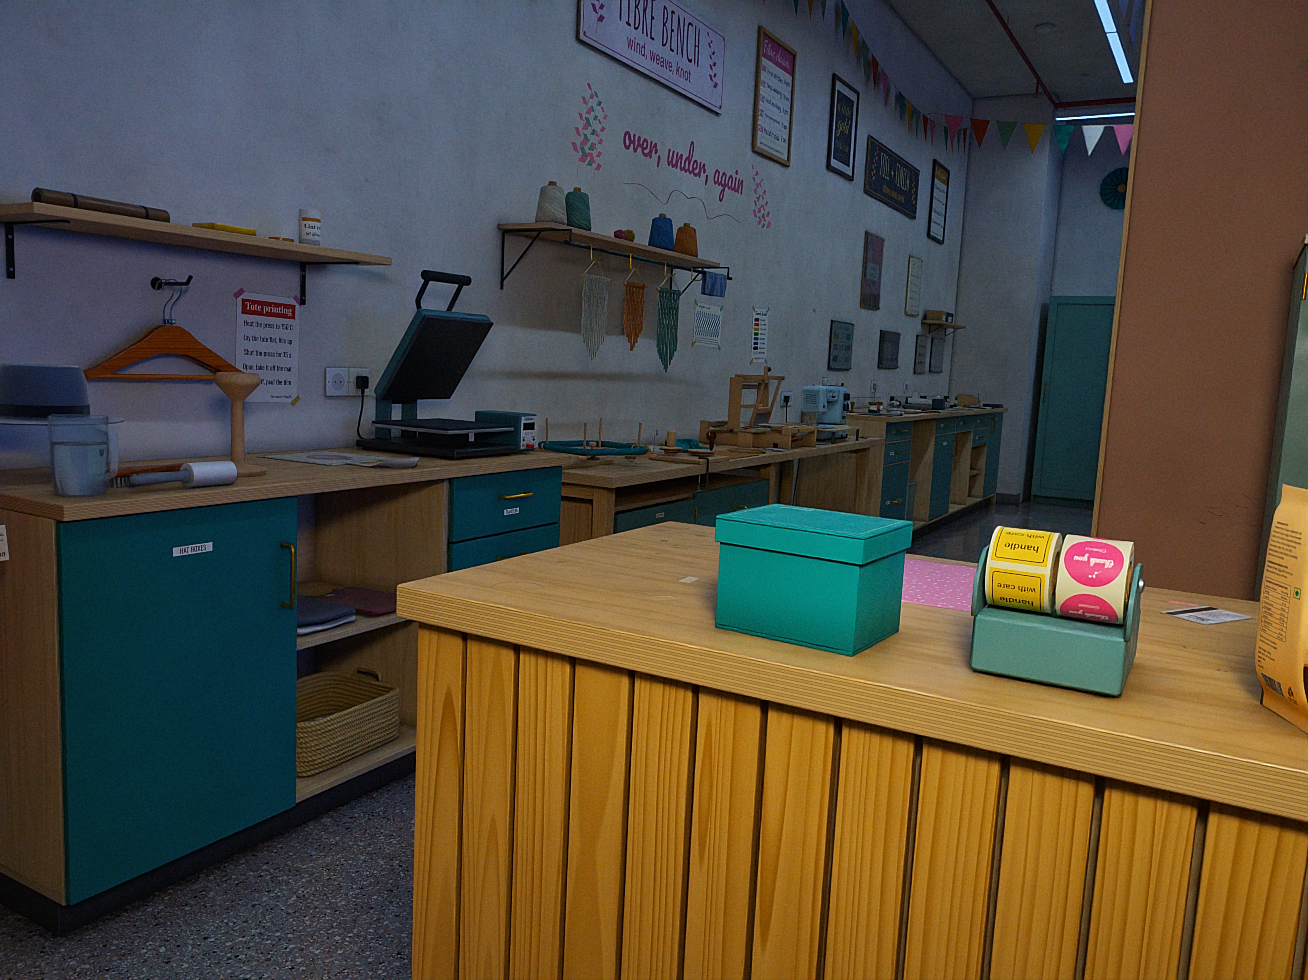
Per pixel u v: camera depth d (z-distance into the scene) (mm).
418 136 3221
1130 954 745
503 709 1027
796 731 865
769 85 5415
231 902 2104
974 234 9306
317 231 2667
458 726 1060
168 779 2066
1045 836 768
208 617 2109
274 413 2848
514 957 1048
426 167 3266
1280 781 674
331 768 2561
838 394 5718
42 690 1891
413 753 2790
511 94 3595
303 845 2359
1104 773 729
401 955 1949
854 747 840
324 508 2978
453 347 3037
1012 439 9291
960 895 806
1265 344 2397
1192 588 2518
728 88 5030
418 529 2797
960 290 9412
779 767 876
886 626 942
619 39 4115
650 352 4633
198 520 2064
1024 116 9007
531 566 1191
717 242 5100
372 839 2403
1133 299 2530
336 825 2465
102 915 2028
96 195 2347
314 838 2395
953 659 887
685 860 939
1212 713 774
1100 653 794
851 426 6187
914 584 1192
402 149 3167
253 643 2216
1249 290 2404
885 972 843
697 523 4033
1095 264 9564
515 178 3663
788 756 871
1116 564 793
